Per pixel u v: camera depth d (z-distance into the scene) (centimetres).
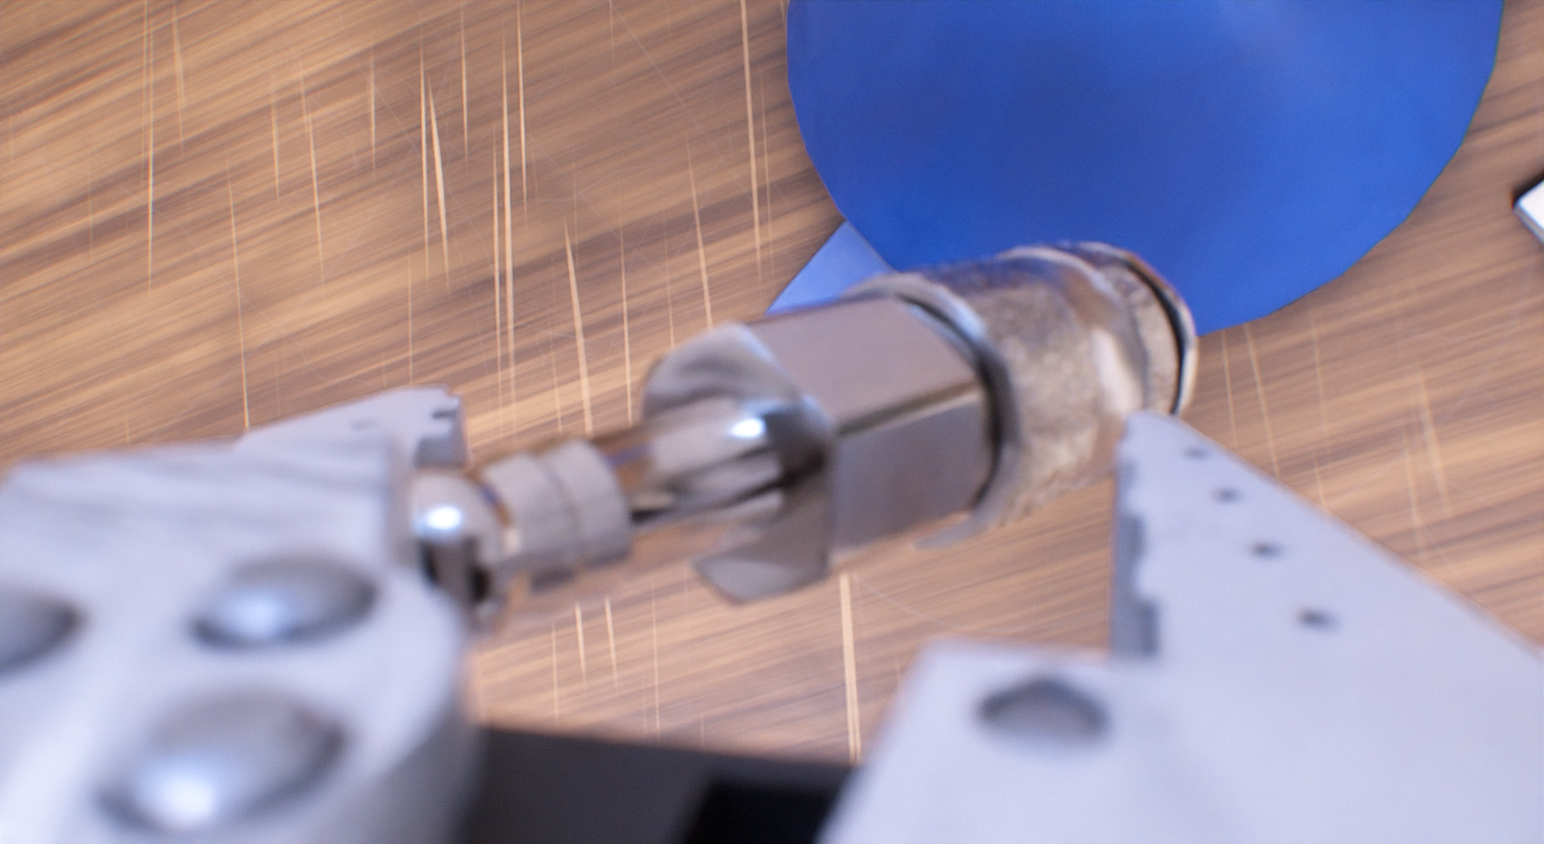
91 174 29.3
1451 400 20.8
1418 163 20.5
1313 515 8.0
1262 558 7.3
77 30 29.9
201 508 5.5
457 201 26.5
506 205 26.2
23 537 5.3
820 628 23.2
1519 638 20.1
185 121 28.7
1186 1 18.0
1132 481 9.2
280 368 27.2
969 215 21.3
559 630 24.7
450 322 26.2
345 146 27.5
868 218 23.0
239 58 28.5
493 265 26.1
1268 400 21.6
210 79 28.7
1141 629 6.9
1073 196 20.2
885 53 21.2
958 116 20.4
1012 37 19.0
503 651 24.9
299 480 5.7
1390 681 5.7
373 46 27.6
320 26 28.0
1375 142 20.0
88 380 28.6
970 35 19.5
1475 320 20.9
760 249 24.5
